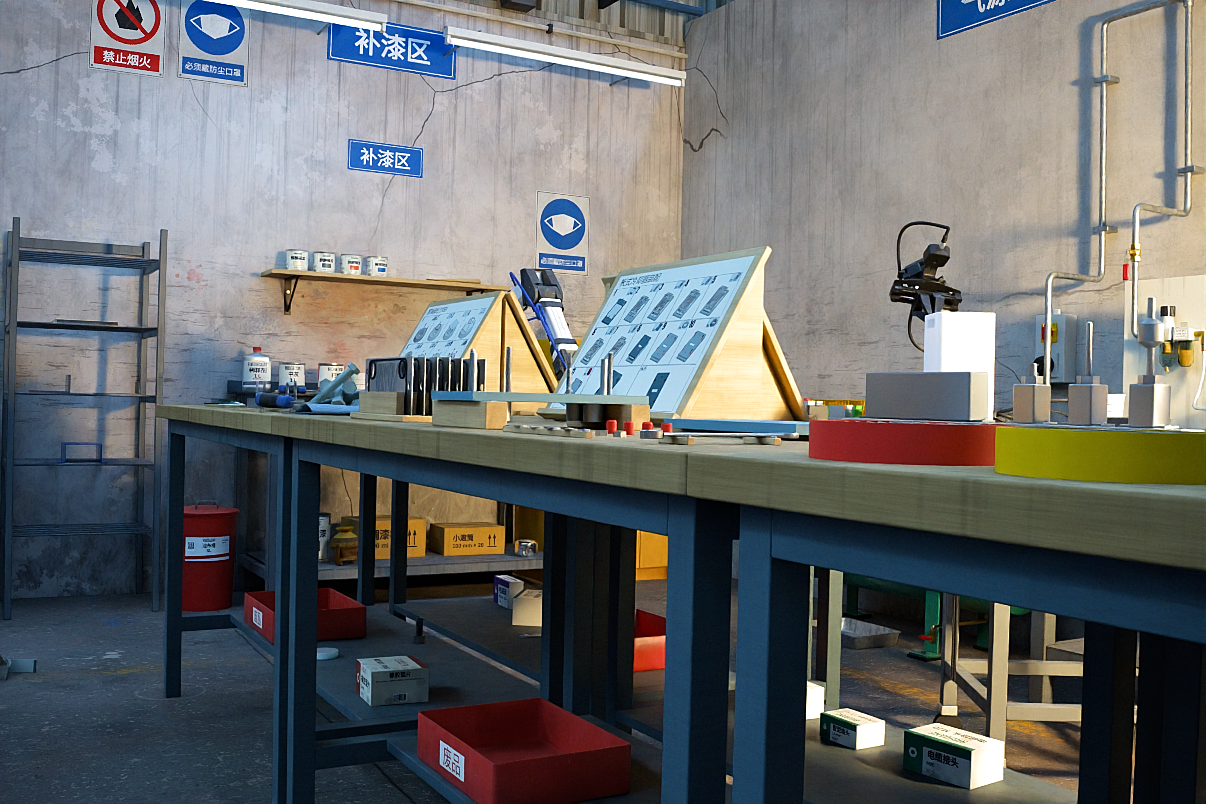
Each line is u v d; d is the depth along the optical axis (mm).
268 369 4818
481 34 4993
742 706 882
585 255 5767
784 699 865
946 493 669
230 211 4905
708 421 1379
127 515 4710
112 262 4481
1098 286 3844
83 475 4624
